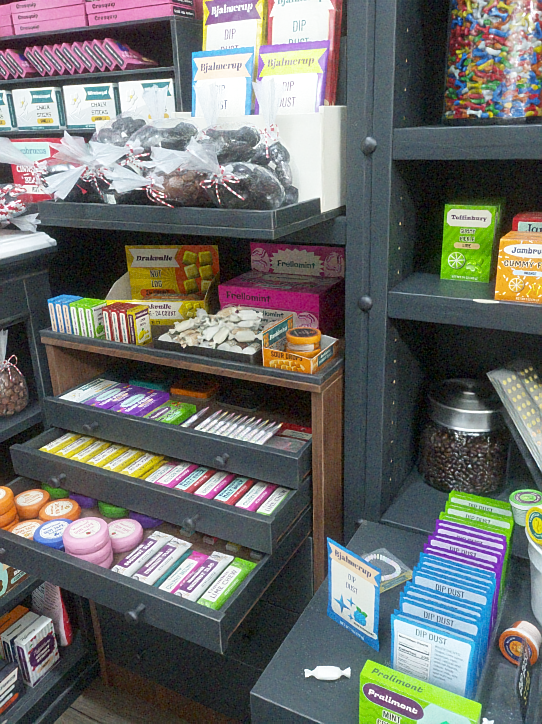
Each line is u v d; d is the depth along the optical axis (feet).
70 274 5.107
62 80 3.644
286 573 3.627
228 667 4.159
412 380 3.661
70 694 4.782
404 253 3.170
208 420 3.581
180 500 3.191
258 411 4.020
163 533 3.372
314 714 2.357
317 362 3.203
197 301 3.964
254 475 3.297
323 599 2.913
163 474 3.613
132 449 3.809
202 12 3.343
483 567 2.456
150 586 2.855
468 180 3.649
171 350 3.536
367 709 2.206
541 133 2.500
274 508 3.183
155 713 4.722
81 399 3.925
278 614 3.770
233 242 4.539
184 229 2.692
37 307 4.032
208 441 3.372
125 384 4.127
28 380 4.412
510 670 2.513
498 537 2.632
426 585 2.424
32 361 4.128
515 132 2.542
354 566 2.581
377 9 2.622
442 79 3.326
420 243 3.401
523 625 2.558
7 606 4.255
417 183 3.196
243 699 4.195
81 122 3.618
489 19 2.518
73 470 3.525
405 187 3.032
